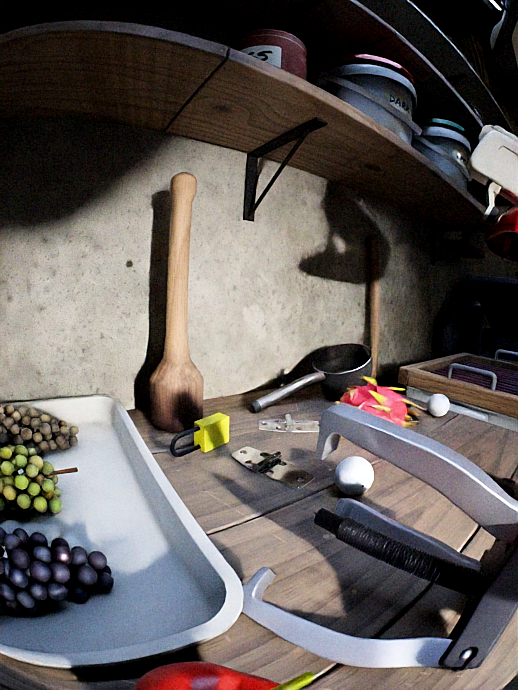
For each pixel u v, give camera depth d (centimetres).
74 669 8.4
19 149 34.0
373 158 52.7
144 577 18.5
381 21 40.0
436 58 70.9
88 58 23.0
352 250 77.0
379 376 92.6
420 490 31.3
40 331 41.9
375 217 80.5
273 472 35.4
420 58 49.0
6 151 32.8
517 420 50.1
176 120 42.2
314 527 26.3
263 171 59.1
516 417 50.0
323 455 19.3
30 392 42.0
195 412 44.4
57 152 37.8
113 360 49.4
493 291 103.5
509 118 98.4
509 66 19.1
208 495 30.5
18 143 33.6
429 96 64.3
